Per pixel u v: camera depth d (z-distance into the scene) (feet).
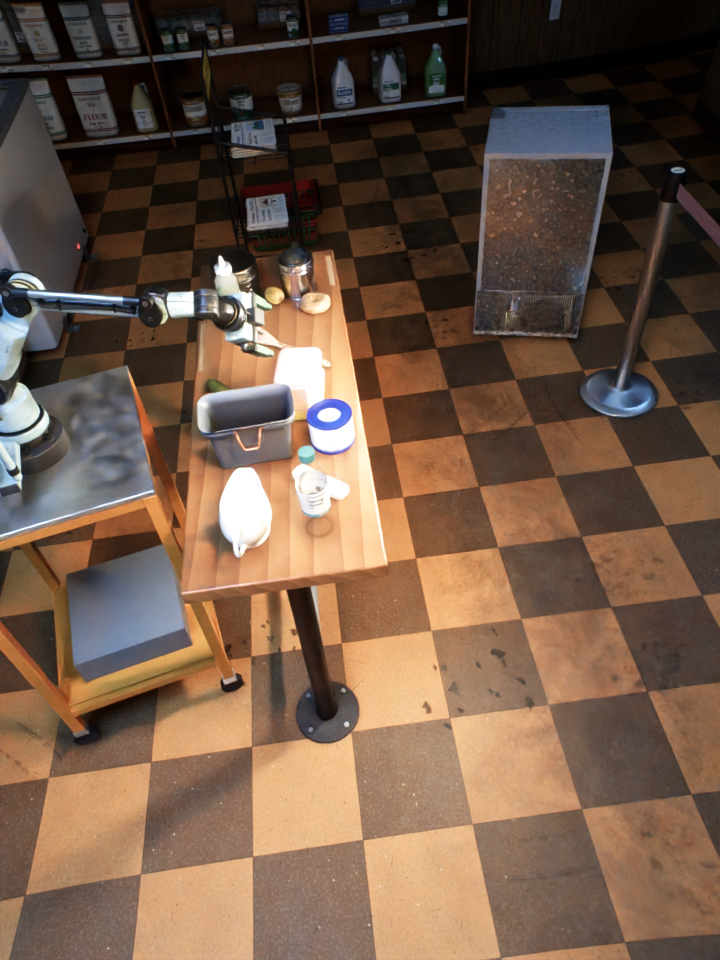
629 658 7.452
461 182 14.772
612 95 17.035
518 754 6.874
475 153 15.610
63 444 5.455
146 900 6.286
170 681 6.971
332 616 8.038
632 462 9.267
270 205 11.554
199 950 6.012
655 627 7.668
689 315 11.233
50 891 6.403
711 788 6.560
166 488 7.209
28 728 7.430
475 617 7.897
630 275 12.085
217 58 16.886
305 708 7.304
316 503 4.581
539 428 9.812
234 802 6.772
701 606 7.799
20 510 5.136
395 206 14.313
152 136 16.633
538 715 7.114
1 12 15.102
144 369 11.354
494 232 9.960
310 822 6.602
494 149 9.260
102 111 16.275
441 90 16.731
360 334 11.571
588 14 17.221
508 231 9.914
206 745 7.159
